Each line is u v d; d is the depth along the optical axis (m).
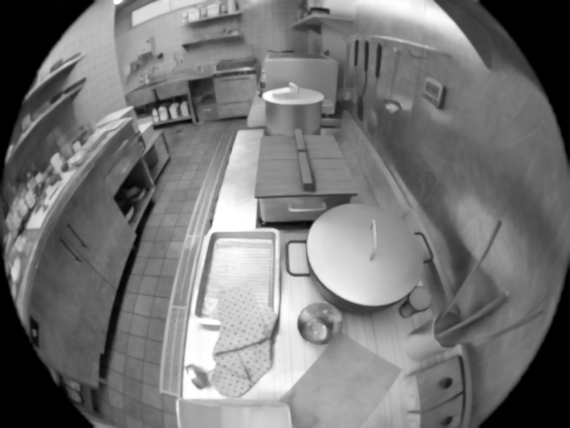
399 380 0.325
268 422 0.267
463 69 0.264
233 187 0.814
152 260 1.444
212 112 3.028
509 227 0.226
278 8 2.243
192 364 0.330
